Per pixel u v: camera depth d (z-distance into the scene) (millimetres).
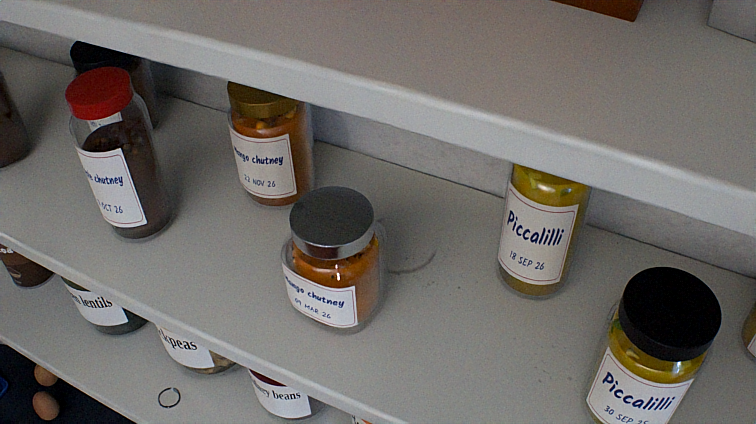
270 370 516
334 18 323
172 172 667
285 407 761
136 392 826
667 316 396
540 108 272
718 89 283
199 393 828
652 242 597
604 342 441
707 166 247
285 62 299
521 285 547
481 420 479
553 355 516
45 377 1145
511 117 268
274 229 612
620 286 562
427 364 513
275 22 321
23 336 882
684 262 580
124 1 342
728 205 244
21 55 835
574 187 471
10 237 606
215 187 651
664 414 427
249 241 602
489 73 289
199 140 701
